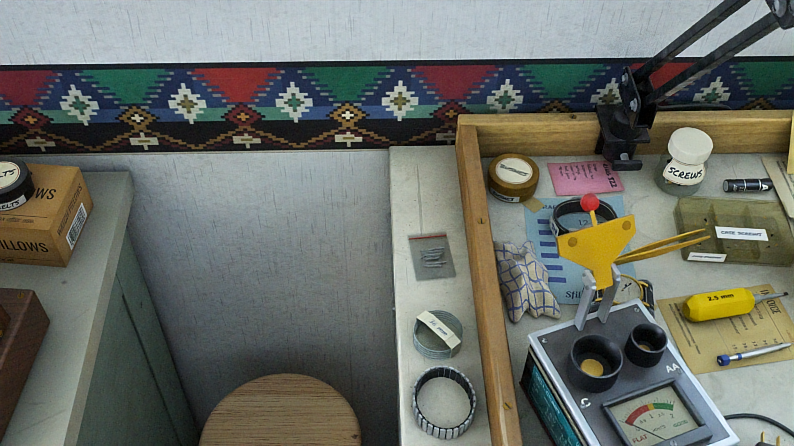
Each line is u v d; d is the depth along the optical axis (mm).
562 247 636
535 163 901
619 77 897
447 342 756
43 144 938
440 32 844
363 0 812
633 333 666
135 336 1051
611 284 657
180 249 1085
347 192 1016
